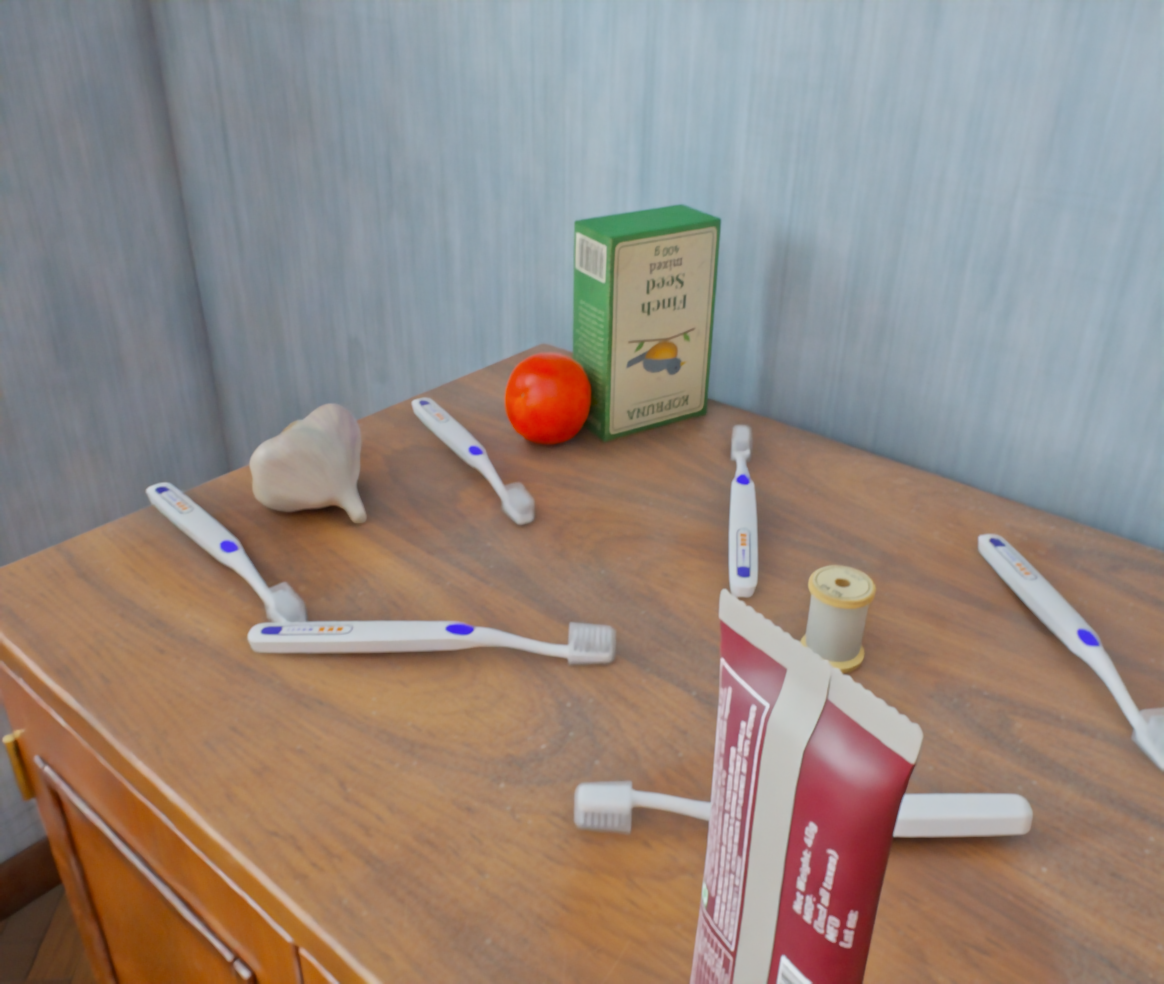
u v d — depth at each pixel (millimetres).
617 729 434
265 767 412
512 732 431
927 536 569
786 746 228
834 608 452
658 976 334
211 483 611
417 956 339
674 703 448
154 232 1130
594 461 641
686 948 343
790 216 663
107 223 1087
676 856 376
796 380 705
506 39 763
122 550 548
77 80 1019
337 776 409
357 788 403
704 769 414
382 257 951
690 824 389
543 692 453
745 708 239
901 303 635
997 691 458
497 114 795
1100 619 505
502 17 758
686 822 390
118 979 618
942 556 552
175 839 438
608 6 695
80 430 1137
